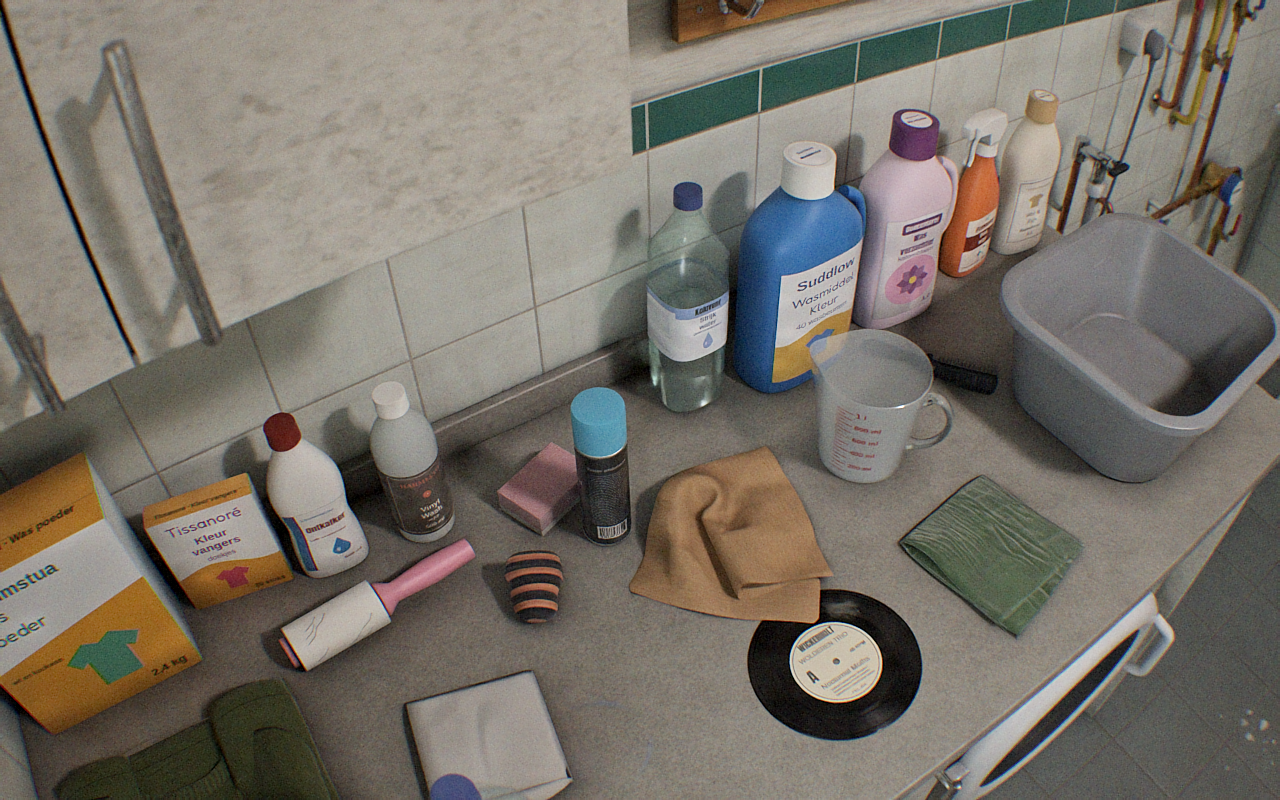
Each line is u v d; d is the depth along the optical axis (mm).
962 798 1268
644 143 1020
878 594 974
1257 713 1689
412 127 497
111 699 872
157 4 376
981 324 1265
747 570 964
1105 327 1250
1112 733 1713
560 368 1154
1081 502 1043
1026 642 918
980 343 1238
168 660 894
